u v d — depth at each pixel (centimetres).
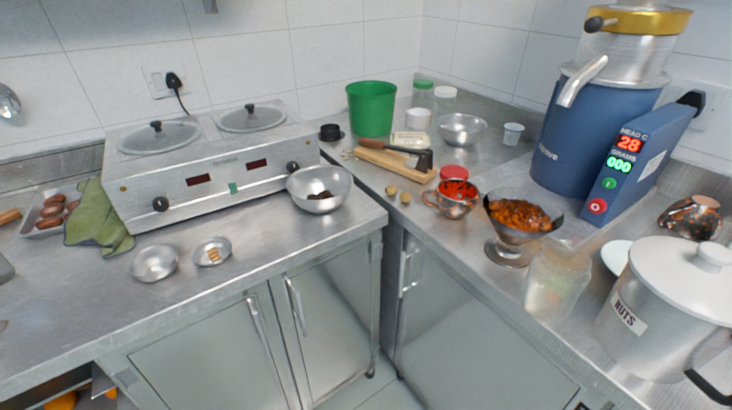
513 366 66.5
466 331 76.2
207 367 72.4
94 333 53.9
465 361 80.7
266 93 115.3
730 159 75.1
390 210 83.8
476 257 67.4
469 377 81.6
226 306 66.9
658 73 64.1
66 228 72.5
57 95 85.1
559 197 78.3
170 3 89.0
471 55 122.9
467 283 70.0
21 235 70.1
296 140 80.7
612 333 49.0
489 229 74.4
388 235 92.5
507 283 61.8
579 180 76.1
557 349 53.7
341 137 114.5
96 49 85.1
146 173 66.8
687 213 71.0
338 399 126.9
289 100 121.3
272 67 112.2
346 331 98.3
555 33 96.7
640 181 68.7
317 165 85.0
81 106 88.8
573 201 77.9
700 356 41.8
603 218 68.5
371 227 78.9
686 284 39.7
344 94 133.3
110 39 85.7
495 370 71.9
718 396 40.3
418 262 83.8
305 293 79.1
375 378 133.3
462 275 68.0
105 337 53.6
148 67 92.2
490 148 107.2
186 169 70.5
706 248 40.4
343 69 127.7
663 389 46.3
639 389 46.3
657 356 44.3
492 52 115.4
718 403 40.3
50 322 55.7
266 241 71.7
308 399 105.4
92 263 66.7
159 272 60.7
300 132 82.3
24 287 61.8
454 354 83.9
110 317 56.4
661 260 42.9
